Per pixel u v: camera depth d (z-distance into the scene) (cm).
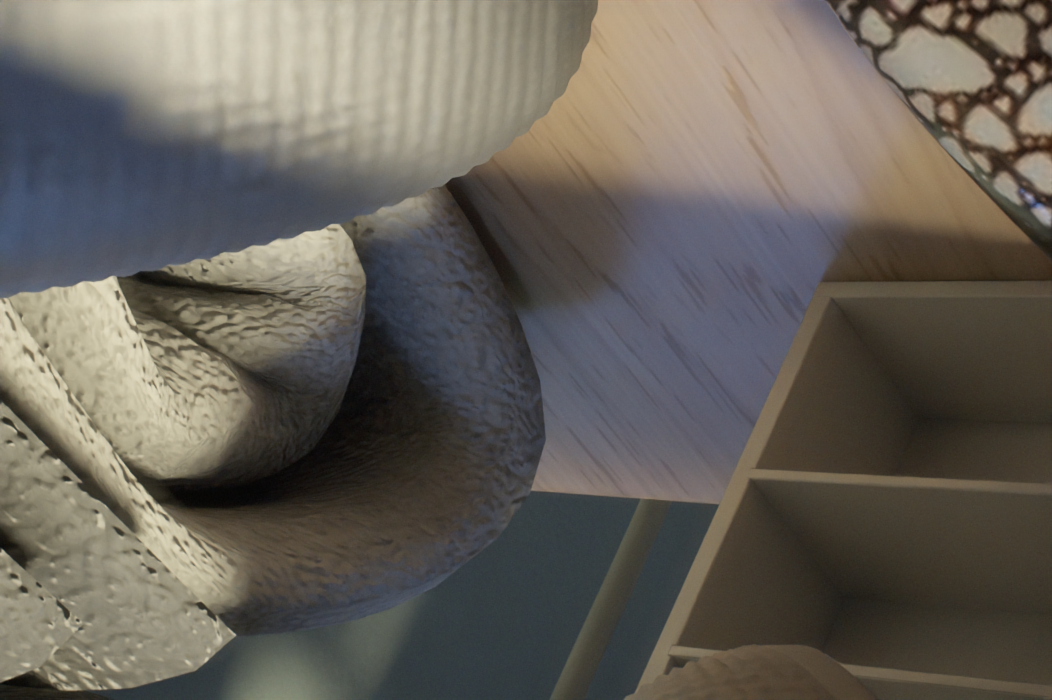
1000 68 22.4
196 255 9.8
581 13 10.4
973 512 28.3
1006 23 22.3
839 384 31.3
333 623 32.6
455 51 9.8
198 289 32.5
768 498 30.1
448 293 33.5
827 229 30.6
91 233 9.4
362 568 32.4
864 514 29.4
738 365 33.9
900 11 22.7
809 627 30.6
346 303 32.2
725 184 30.8
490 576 77.7
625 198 32.0
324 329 32.2
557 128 31.4
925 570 29.8
